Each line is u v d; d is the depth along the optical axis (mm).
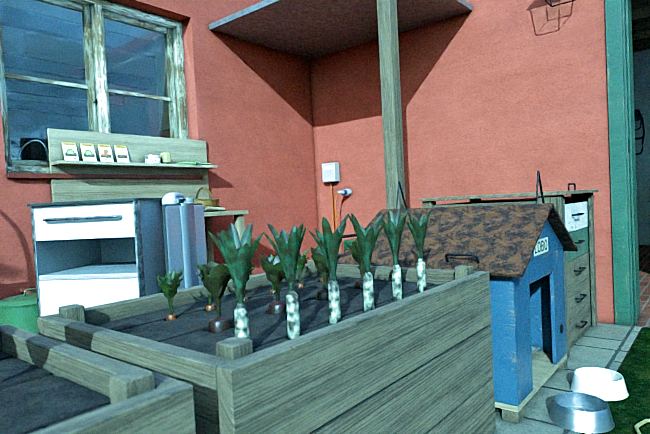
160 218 1932
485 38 3354
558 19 3059
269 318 1359
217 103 3549
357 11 3304
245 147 3749
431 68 3619
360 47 4004
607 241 2960
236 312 1034
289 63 4147
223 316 1413
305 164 4282
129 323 1386
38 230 1829
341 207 4225
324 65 4251
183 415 734
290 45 3939
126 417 665
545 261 2039
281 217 4039
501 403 1781
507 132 3298
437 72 3591
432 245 2006
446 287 1438
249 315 1417
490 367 1681
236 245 1072
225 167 3595
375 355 1136
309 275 2102
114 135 2924
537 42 3144
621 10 2836
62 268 1965
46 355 1006
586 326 2827
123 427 662
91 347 1117
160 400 705
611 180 2916
